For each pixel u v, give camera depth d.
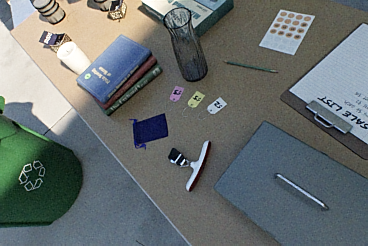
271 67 0.631
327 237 0.376
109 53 0.702
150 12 0.841
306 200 0.406
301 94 0.571
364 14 0.626
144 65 0.674
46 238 1.377
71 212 1.406
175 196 0.550
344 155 0.493
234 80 0.644
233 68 0.662
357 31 0.604
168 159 0.595
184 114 0.639
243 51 0.678
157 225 1.243
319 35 0.634
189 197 0.540
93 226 1.333
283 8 0.708
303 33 0.650
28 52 0.962
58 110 1.804
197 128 0.611
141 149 0.628
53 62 0.890
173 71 0.715
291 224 0.397
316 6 0.679
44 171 1.180
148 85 0.717
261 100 0.597
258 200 0.426
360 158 0.483
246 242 0.472
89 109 0.739
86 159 1.542
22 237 1.421
